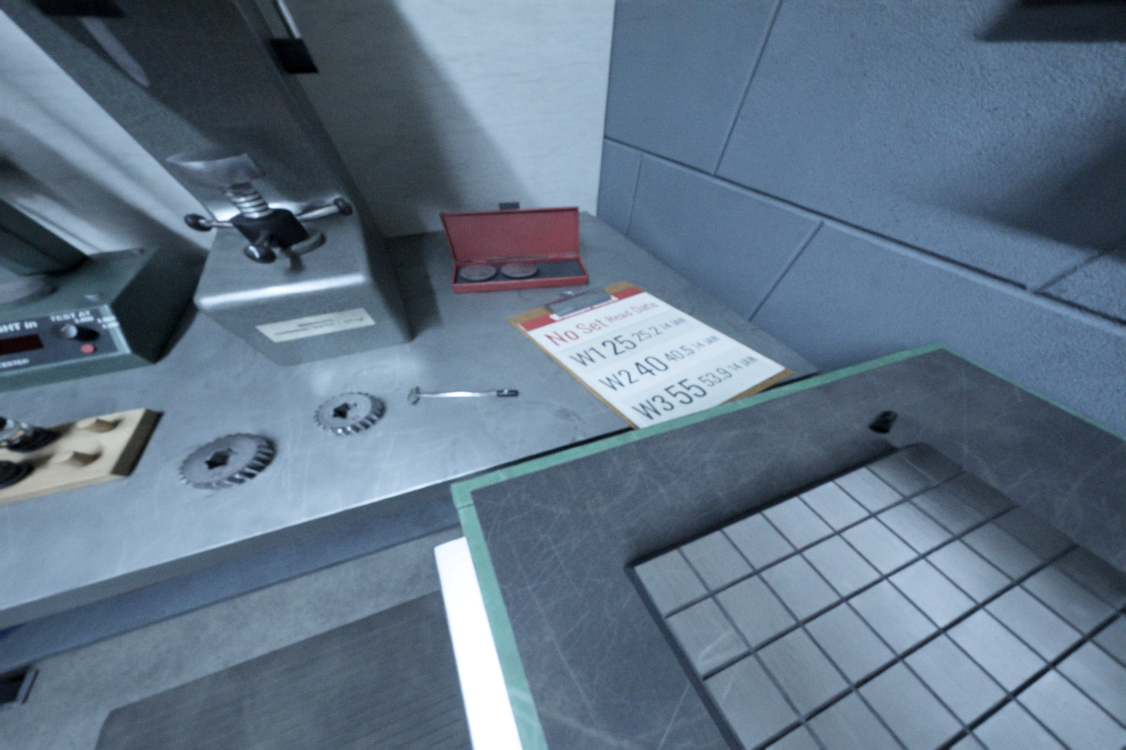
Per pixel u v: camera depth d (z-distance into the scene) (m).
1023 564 0.149
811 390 0.264
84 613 0.723
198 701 0.764
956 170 0.270
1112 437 0.232
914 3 0.256
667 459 0.222
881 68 0.285
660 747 0.132
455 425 0.351
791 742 0.112
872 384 0.268
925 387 0.265
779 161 0.389
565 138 0.649
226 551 0.288
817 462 0.220
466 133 0.591
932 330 0.325
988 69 0.238
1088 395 0.256
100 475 0.298
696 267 0.582
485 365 0.415
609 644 0.155
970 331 0.301
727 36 0.386
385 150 0.575
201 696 0.769
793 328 0.459
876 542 0.156
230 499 0.296
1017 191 0.248
